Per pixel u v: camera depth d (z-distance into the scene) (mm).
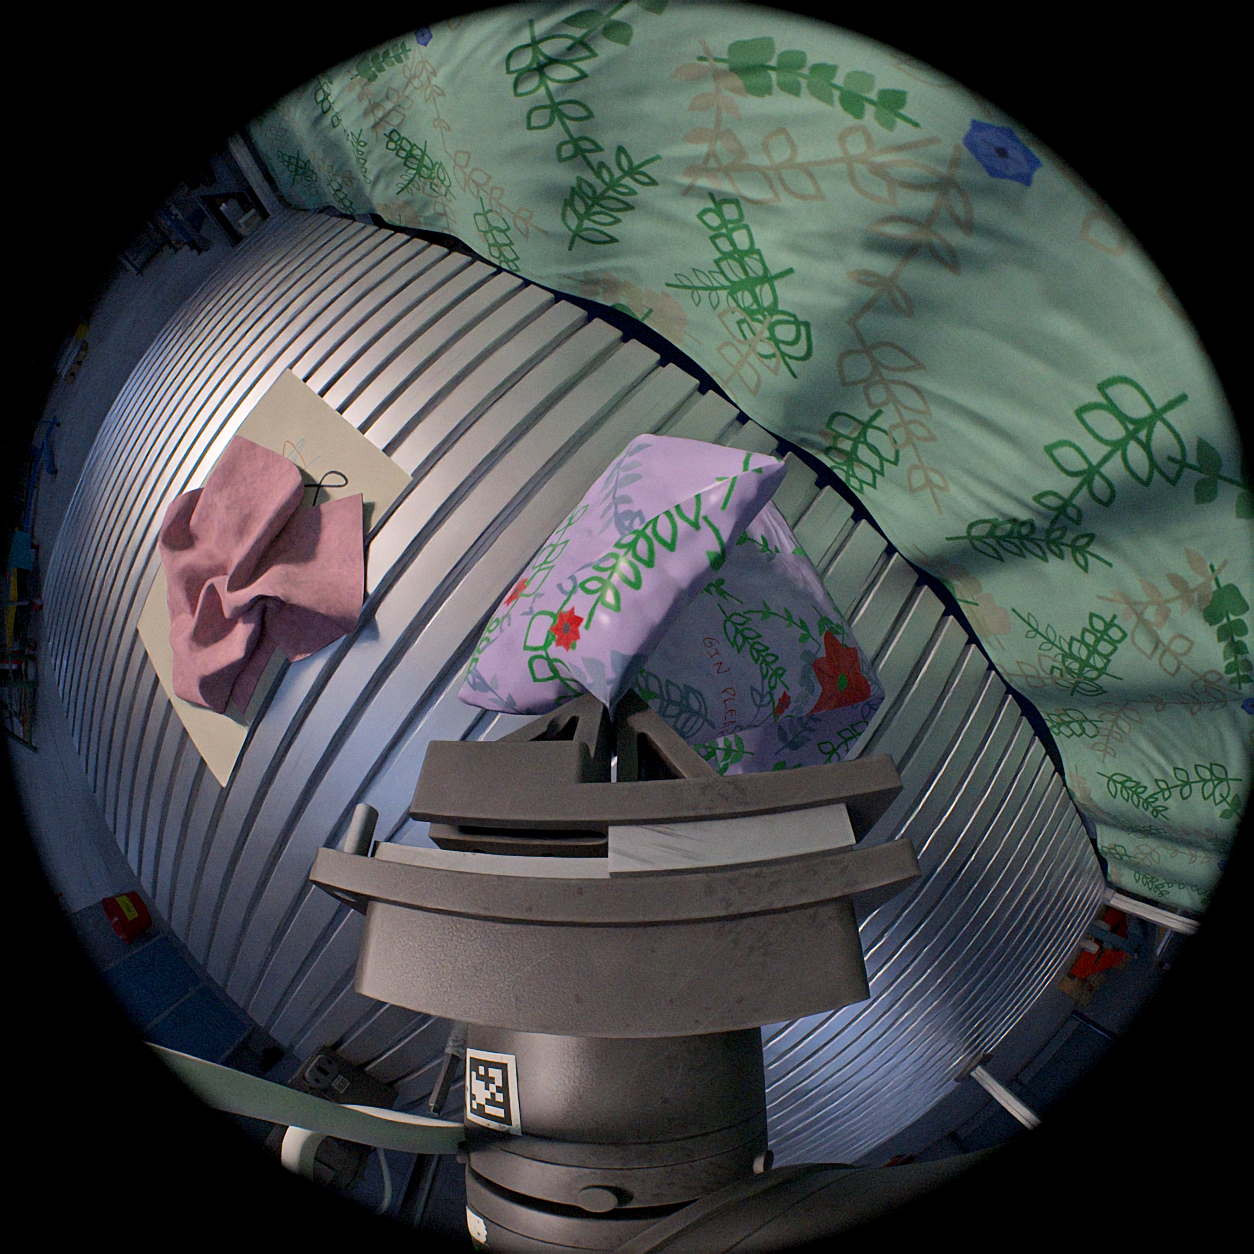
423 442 263
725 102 79
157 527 240
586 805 69
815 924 53
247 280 263
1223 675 60
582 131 120
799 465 279
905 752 273
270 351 259
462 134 132
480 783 72
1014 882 274
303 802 253
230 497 238
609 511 129
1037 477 139
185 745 242
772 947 51
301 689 247
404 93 90
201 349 252
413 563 258
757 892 55
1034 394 113
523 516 265
